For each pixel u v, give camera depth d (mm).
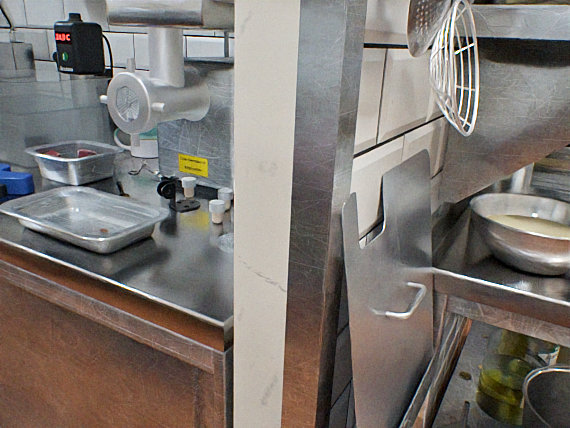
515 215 887
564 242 690
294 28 400
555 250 699
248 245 492
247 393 557
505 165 786
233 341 585
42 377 827
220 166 969
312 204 438
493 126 779
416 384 721
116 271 672
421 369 742
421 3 389
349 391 624
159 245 761
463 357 1674
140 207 817
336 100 397
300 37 398
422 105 635
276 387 530
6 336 850
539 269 744
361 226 520
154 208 805
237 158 468
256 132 448
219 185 987
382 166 540
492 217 872
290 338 497
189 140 990
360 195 496
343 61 386
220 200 863
